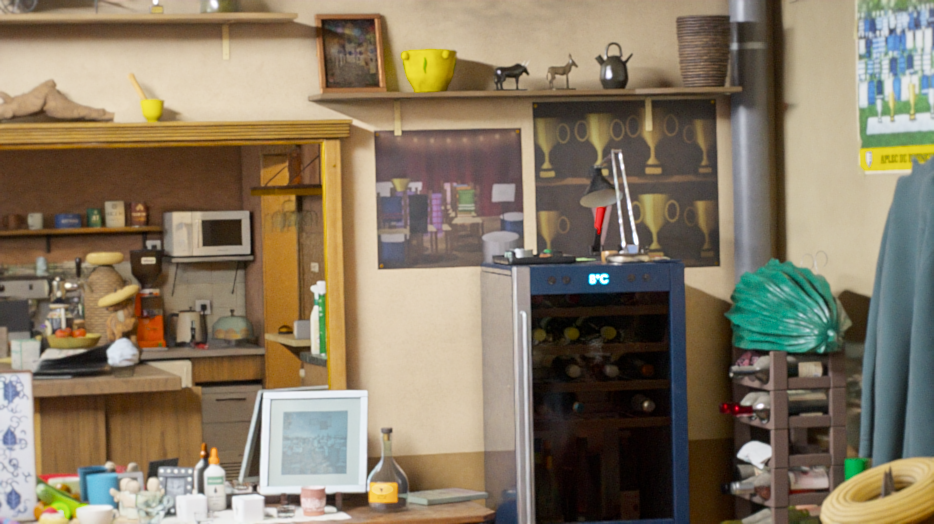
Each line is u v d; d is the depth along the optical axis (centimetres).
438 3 696.5
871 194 659.9
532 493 649.2
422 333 697.3
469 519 646.2
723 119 720.1
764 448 653.3
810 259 701.8
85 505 641.8
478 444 702.4
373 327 693.5
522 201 704.2
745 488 647.2
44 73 667.5
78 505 655.1
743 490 647.2
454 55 683.1
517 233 704.0
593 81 709.2
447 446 700.0
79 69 670.0
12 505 655.0
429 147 696.6
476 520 646.8
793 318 638.8
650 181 714.4
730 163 721.0
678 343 655.3
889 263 616.0
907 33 634.5
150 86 675.3
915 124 631.7
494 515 652.7
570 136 707.7
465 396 701.1
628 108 712.1
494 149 701.7
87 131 661.2
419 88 682.6
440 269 698.3
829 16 683.3
